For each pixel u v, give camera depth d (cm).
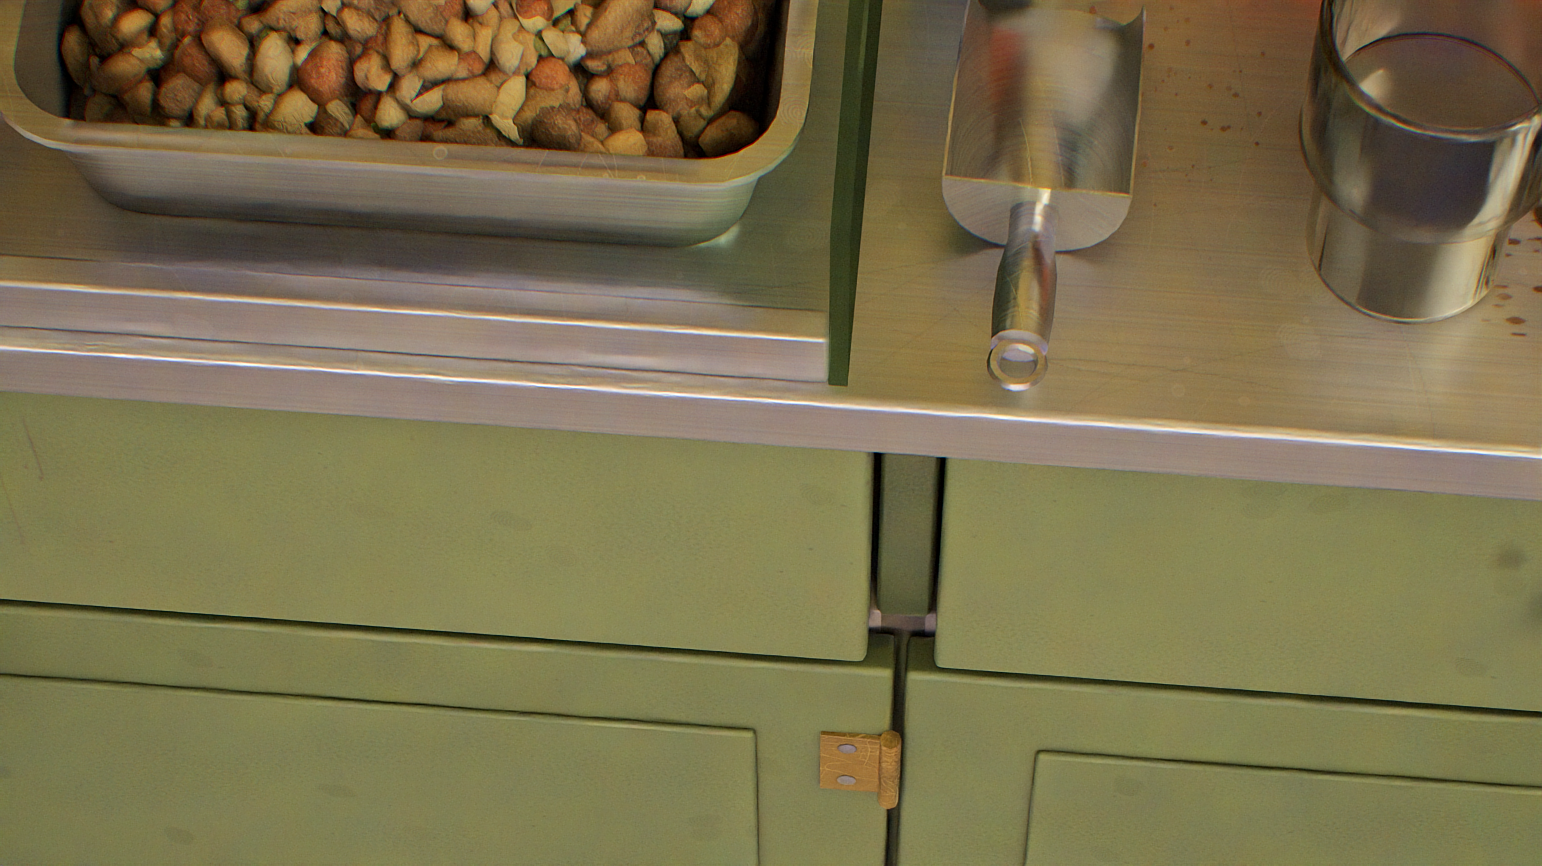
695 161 125.9
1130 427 130.1
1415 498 135.3
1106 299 132.0
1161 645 145.5
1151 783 154.4
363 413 132.9
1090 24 136.8
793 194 133.8
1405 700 147.7
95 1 130.1
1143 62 132.2
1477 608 141.4
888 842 166.0
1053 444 131.2
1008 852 161.4
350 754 157.6
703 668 149.8
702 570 143.3
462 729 155.0
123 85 129.6
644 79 128.9
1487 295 132.2
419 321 129.0
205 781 160.7
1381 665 145.5
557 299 128.8
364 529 142.7
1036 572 141.6
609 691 152.0
